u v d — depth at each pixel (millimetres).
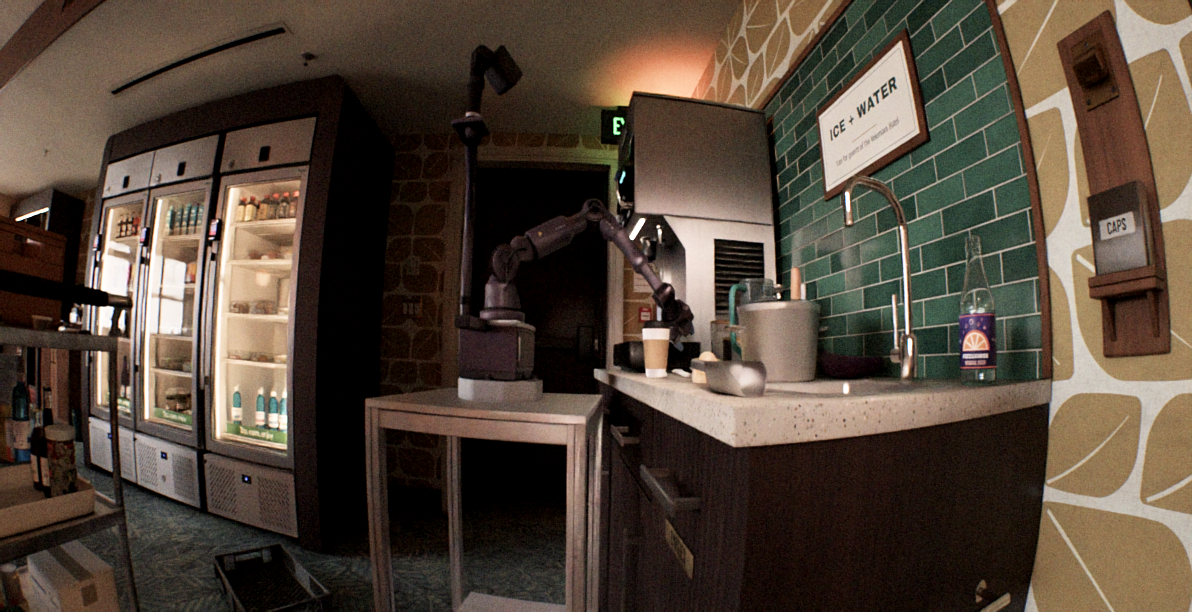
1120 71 240
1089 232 353
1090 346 355
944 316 701
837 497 388
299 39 1801
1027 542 413
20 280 280
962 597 396
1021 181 485
